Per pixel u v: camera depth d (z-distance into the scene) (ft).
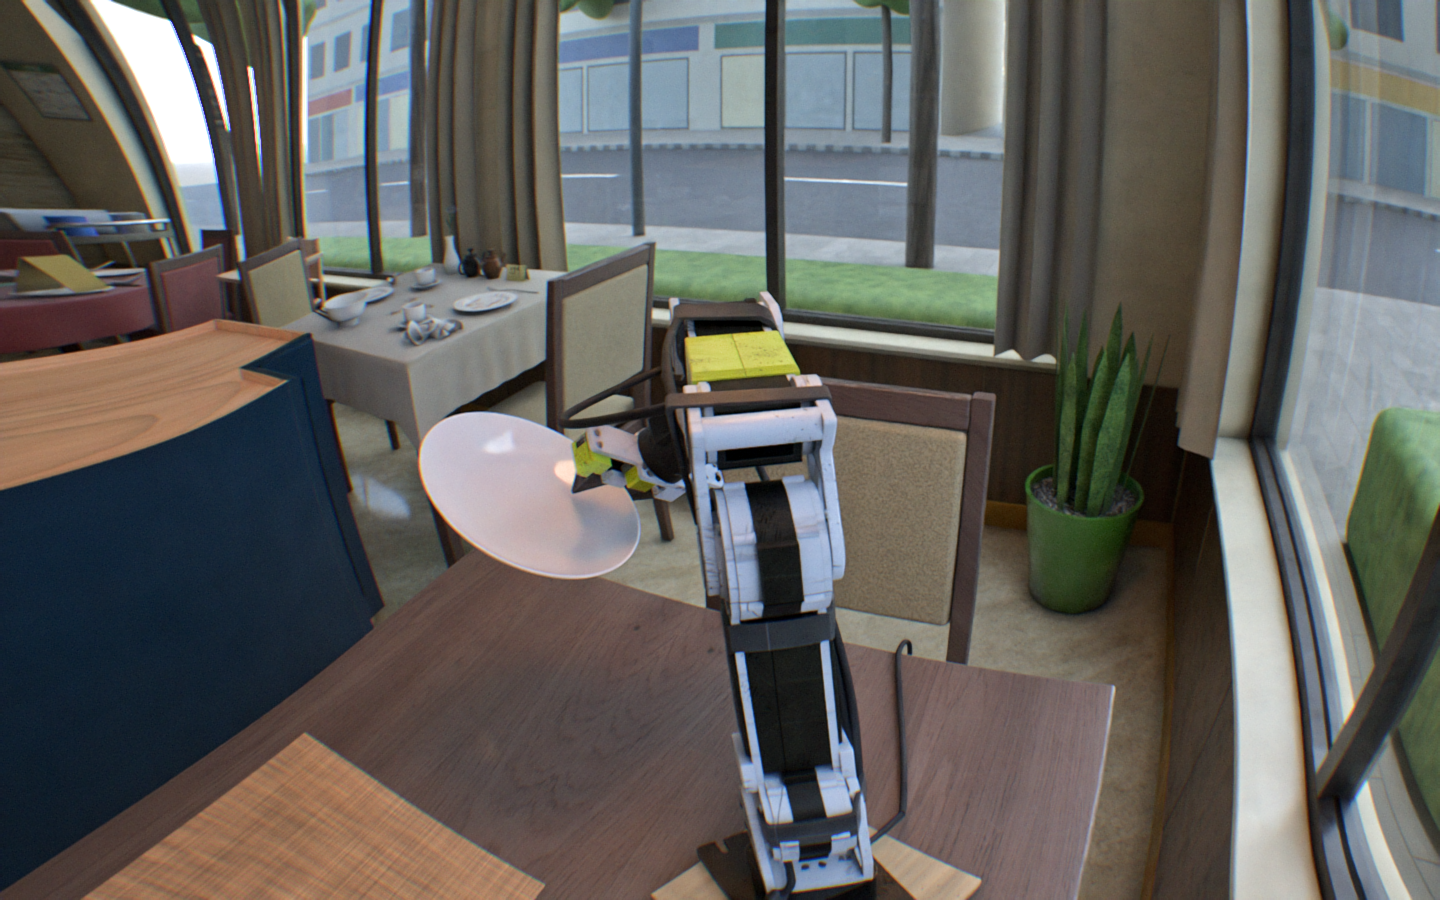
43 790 2.792
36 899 1.536
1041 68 6.380
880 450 3.723
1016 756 2.238
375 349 5.644
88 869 1.565
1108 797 4.590
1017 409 7.688
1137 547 7.700
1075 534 6.310
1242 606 3.808
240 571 3.361
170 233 11.577
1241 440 5.789
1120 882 3.790
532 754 2.078
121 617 2.854
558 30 7.762
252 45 9.828
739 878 1.665
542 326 7.057
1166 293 6.953
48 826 2.833
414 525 7.464
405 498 7.977
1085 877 3.884
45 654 2.698
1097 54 6.363
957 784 2.129
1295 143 4.910
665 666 2.611
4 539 2.564
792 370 1.604
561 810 1.867
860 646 2.784
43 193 12.938
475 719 2.170
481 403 9.924
